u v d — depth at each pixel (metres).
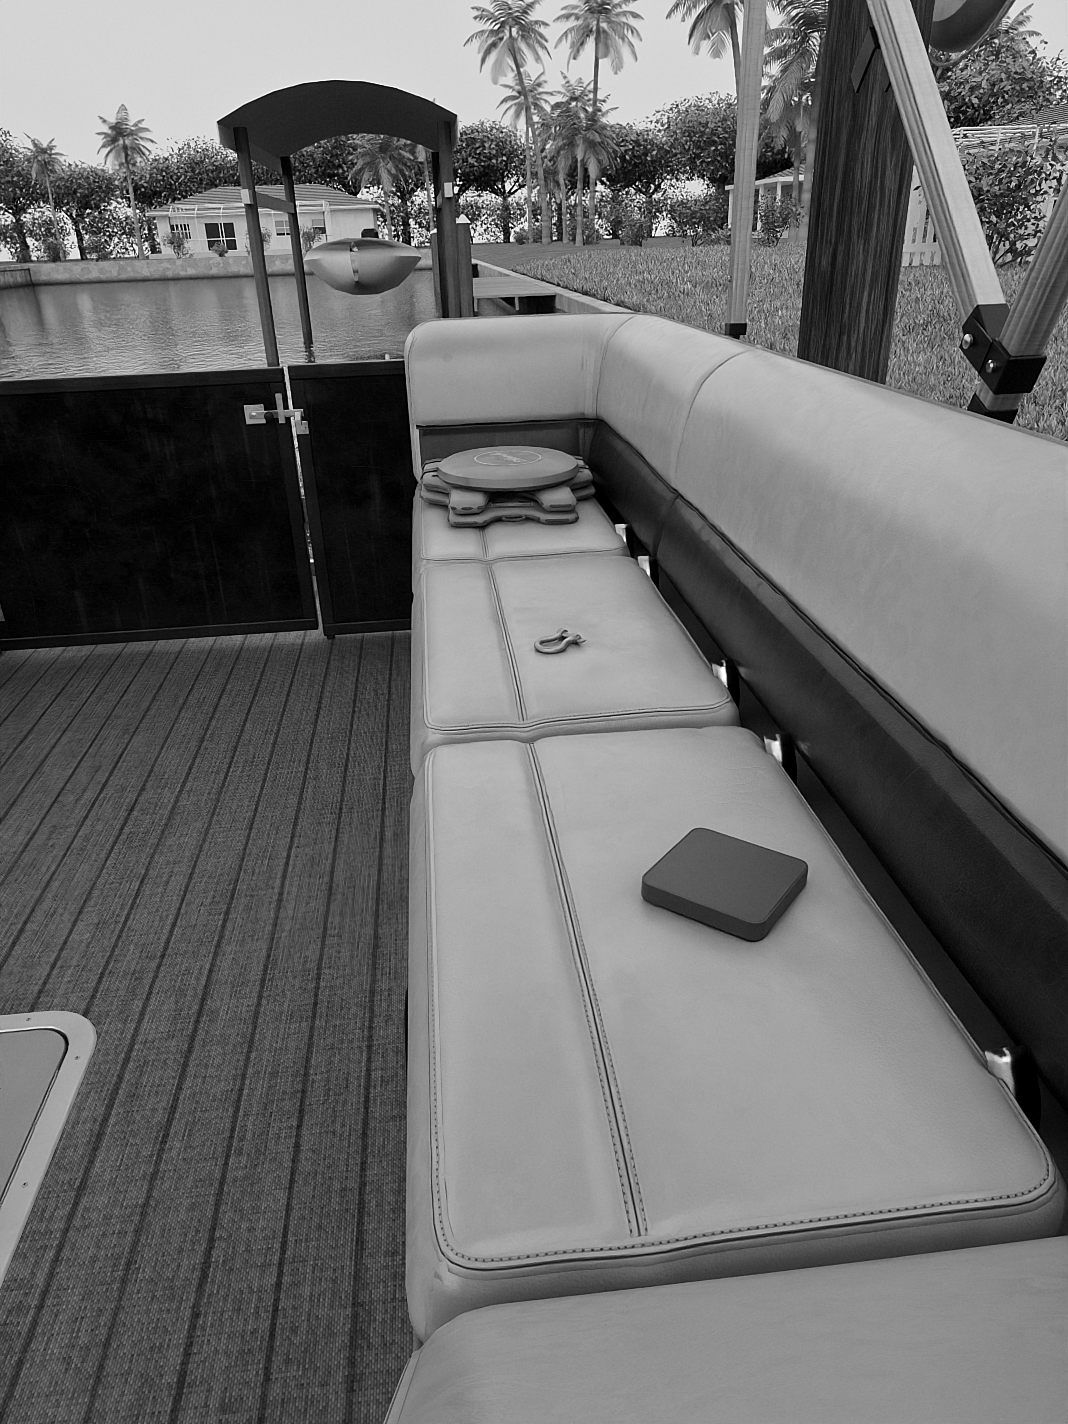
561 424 2.085
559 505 1.679
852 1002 0.632
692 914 0.707
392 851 1.591
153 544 2.295
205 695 2.170
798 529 0.994
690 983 0.649
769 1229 0.505
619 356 1.920
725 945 0.686
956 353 5.925
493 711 1.058
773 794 0.873
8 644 2.364
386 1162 1.054
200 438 2.200
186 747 1.947
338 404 2.198
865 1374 0.267
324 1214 1.000
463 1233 0.507
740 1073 0.580
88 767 1.885
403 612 2.434
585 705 1.059
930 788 0.725
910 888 0.730
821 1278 0.427
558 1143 0.544
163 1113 1.124
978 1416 0.226
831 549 0.916
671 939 0.691
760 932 0.682
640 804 0.859
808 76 32.773
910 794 0.748
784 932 0.698
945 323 6.949
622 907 0.728
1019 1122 0.555
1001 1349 0.277
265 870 1.554
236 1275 0.944
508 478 1.700
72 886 1.533
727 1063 0.587
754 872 0.736
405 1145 1.073
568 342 2.041
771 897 0.706
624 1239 0.506
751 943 0.685
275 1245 0.971
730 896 0.708
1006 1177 0.524
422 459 2.071
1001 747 0.646
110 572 2.314
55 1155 1.077
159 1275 0.947
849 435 0.951
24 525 2.245
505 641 1.224
